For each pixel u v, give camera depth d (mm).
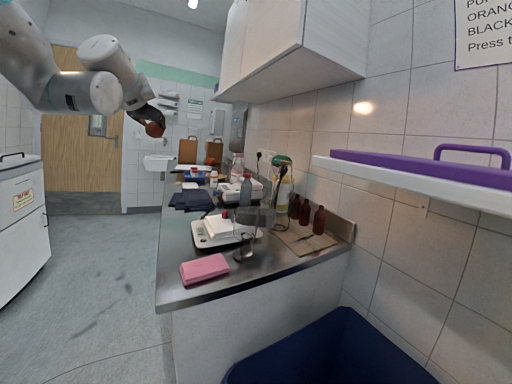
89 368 632
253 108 1464
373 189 570
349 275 614
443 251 390
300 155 908
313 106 847
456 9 378
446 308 360
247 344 428
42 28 1517
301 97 930
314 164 354
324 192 754
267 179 1153
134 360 716
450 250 378
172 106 2351
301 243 581
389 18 541
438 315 371
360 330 443
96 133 6699
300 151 910
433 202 423
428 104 447
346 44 544
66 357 648
